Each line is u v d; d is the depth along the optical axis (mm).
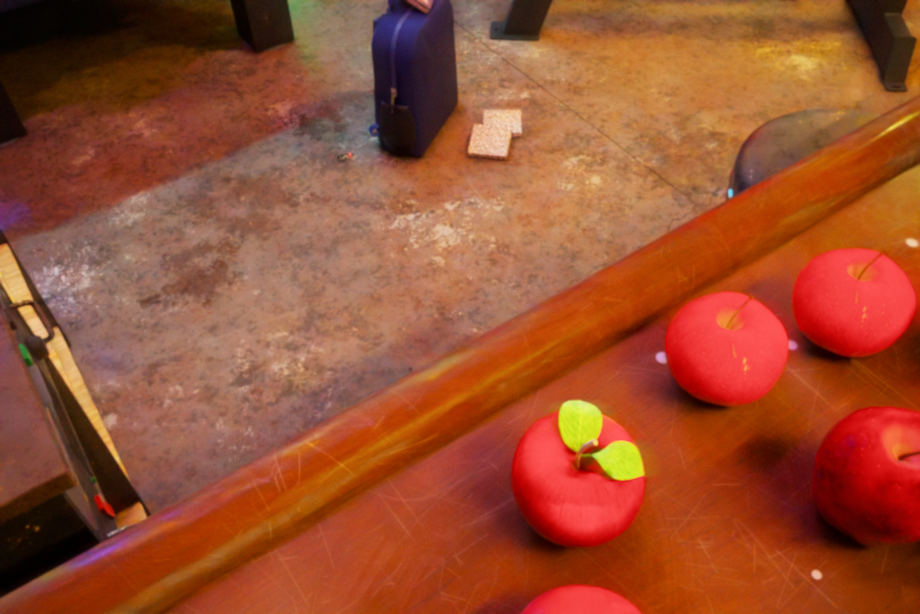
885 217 662
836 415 540
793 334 585
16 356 804
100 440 1445
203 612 463
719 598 462
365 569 477
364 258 2149
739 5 2948
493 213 2253
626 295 585
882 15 2656
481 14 2943
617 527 446
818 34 2812
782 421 538
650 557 478
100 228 2245
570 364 567
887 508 427
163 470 1746
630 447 445
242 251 2175
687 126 2490
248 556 481
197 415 1836
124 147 2479
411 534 491
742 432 533
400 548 485
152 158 2441
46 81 2720
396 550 484
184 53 2815
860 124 1261
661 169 2360
